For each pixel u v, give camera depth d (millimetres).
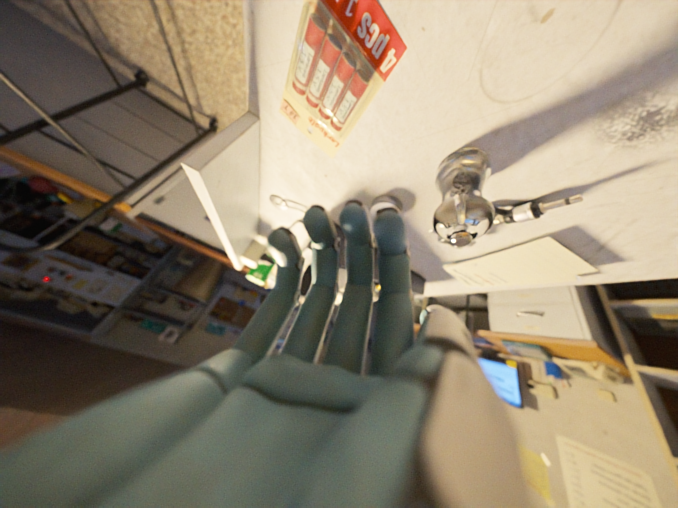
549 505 967
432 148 174
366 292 87
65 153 959
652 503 771
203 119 1312
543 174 162
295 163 248
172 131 1246
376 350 65
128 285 2446
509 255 243
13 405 1183
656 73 102
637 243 187
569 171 154
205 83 1077
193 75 1060
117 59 1133
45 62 1033
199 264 1276
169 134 1231
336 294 93
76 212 1056
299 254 78
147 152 1138
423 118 156
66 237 795
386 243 69
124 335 2453
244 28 144
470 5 103
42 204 2450
